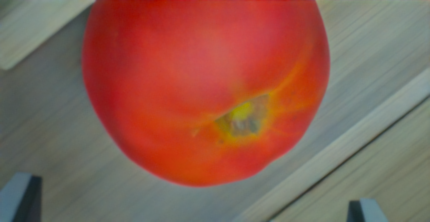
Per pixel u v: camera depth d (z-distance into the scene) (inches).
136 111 10.15
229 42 9.85
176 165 10.51
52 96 12.18
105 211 13.73
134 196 13.80
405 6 13.94
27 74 11.83
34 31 8.46
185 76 9.84
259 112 10.61
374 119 15.06
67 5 8.45
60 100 12.27
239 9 9.92
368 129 15.14
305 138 14.63
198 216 14.62
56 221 13.44
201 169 10.58
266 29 9.99
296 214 15.11
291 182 15.08
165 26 9.88
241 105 10.50
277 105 10.53
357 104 14.69
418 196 14.43
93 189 13.39
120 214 13.89
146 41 9.89
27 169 12.68
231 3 9.92
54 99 12.22
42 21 8.44
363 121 14.98
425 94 15.24
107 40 10.14
